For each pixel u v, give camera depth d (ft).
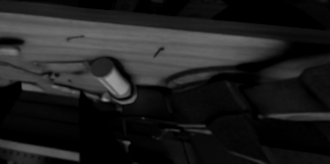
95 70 0.946
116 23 0.662
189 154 2.108
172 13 1.707
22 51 1.088
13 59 1.272
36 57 1.154
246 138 0.650
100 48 0.879
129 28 0.673
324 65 0.477
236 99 0.728
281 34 0.627
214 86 0.845
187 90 1.037
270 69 0.815
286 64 0.750
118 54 0.914
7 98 0.283
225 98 0.778
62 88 1.797
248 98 0.727
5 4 0.752
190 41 0.694
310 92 0.542
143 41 0.750
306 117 0.581
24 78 1.841
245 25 0.663
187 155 2.100
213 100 0.841
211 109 0.846
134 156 2.002
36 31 0.811
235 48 0.693
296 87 0.577
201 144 2.025
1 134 2.155
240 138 0.672
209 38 0.655
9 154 2.001
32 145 1.789
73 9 0.729
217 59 0.801
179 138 2.237
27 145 1.788
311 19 0.994
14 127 2.311
